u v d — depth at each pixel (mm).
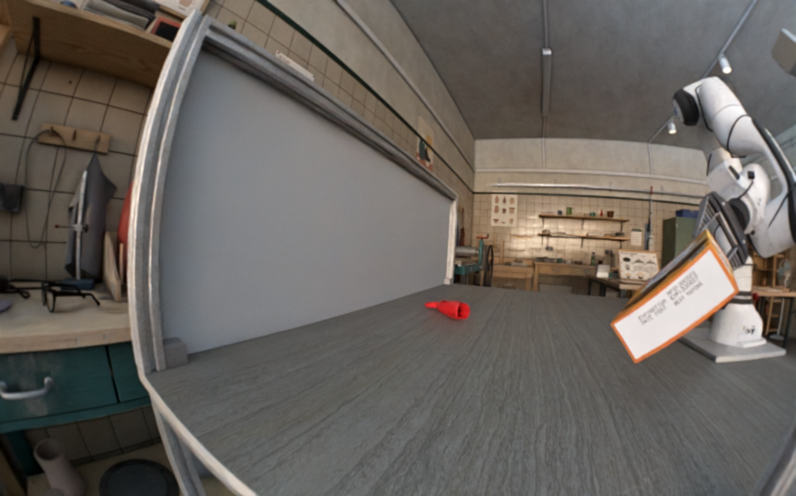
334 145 701
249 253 495
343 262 779
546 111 3671
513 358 506
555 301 1197
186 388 278
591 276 2767
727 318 401
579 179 4554
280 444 225
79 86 385
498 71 3040
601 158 4356
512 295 1351
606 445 216
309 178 631
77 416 210
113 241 554
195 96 349
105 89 485
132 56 449
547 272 4198
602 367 432
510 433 267
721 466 100
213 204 416
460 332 683
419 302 1060
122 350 331
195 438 196
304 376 384
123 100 563
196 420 224
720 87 280
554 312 949
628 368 411
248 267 494
